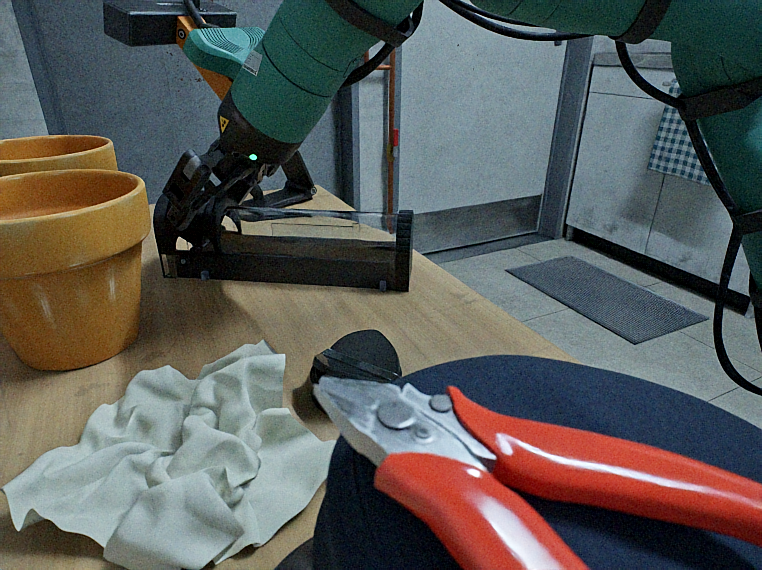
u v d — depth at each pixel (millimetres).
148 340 422
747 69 378
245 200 791
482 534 114
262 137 413
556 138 2501
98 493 261
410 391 156
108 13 392
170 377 343
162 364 391
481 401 180
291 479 286
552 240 2636
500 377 193
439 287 514
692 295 2070
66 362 376
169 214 480
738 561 137
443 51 2068
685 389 1511
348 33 348
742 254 1854
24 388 364
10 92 1409
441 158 2272
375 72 1854
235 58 404
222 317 457
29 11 1403
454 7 418
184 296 495
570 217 2563
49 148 575
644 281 2189
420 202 2317
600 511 139
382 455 137
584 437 142
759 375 1575
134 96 1646
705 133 469
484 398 182
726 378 1561
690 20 351
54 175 419
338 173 2077
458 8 421
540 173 2576
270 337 427
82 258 333
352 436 145
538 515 122
